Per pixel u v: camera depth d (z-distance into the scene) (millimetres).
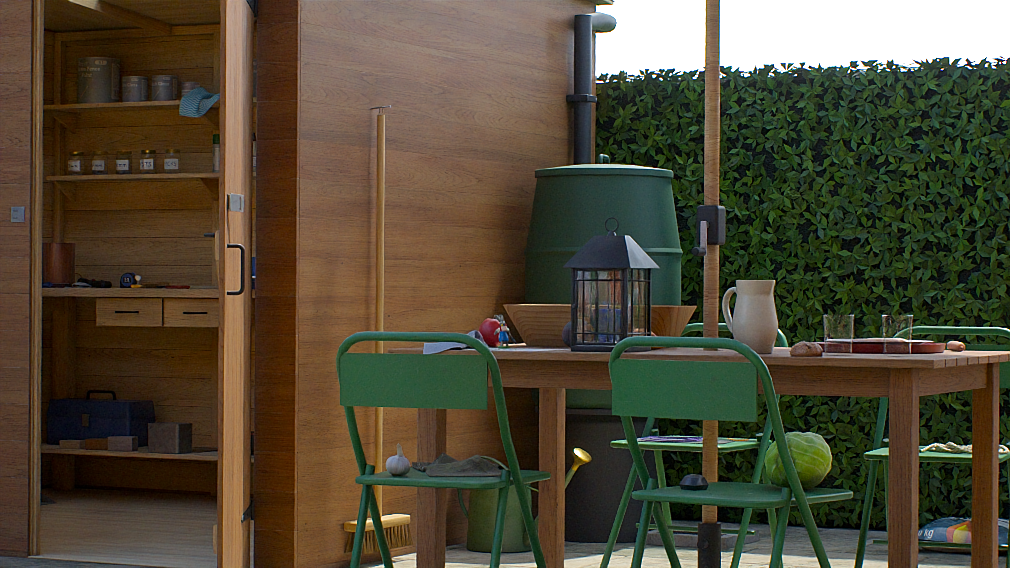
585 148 8856
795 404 8809
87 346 10185
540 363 5708
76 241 10215
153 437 9385
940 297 8576
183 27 9925
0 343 7659
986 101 8483
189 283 9947
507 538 7841
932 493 8567
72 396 10125
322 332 7289
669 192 8295
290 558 7154
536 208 8302
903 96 8617
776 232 8863
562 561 6480
